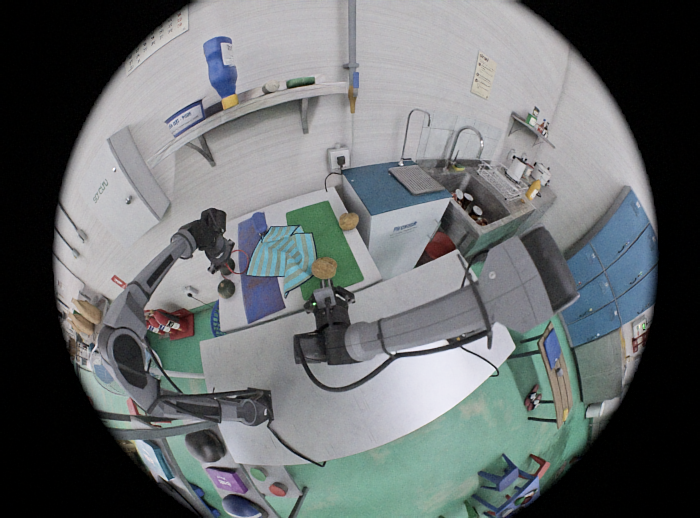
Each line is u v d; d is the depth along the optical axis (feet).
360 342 0.646
